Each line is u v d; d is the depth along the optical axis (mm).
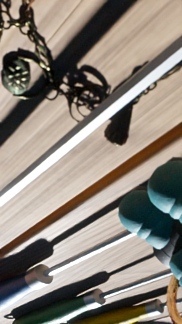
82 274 305
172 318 218
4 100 128
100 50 112
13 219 208
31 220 210
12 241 249
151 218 85
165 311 453
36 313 389
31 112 134
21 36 106
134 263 289
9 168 164
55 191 184
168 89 128
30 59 112
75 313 352
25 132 143
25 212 201
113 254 268
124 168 176
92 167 167
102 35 108
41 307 398
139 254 272
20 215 204
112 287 345
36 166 142
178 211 72
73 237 236
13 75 117
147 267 300
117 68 119
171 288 225
